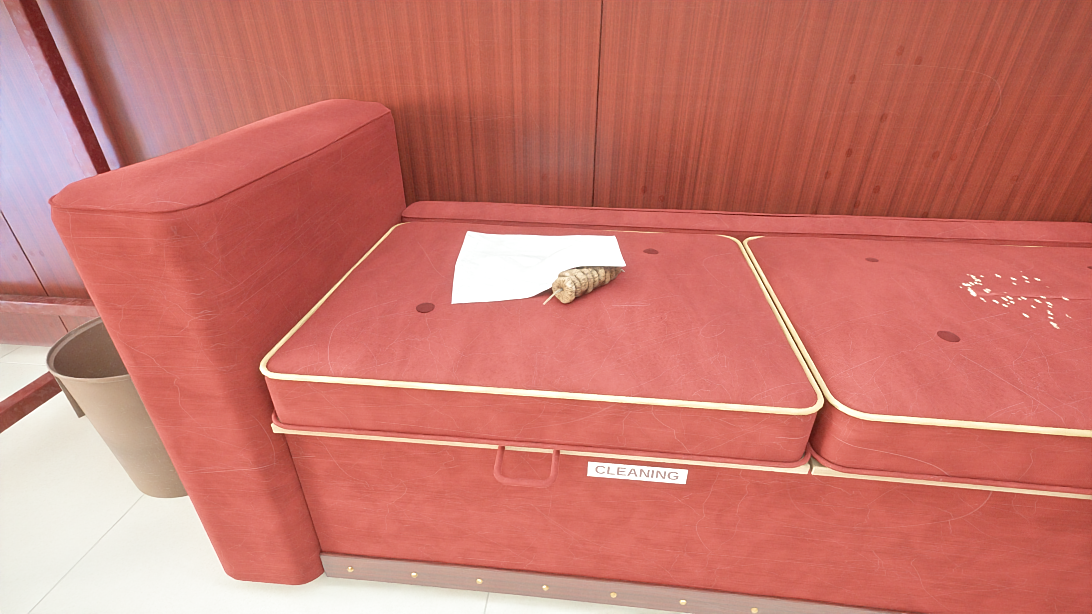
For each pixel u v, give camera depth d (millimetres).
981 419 496
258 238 563
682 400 518
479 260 717
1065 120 849
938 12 795
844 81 850
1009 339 579
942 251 793
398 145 973
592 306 633
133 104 986
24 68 974
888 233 864
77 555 826
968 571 623
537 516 654
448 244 789
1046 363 547
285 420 582
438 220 927
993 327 597
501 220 915
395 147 914
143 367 561
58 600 766
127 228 480
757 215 907
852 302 657
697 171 942
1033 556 600
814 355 582
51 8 919
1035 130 860
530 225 915
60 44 947
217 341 539
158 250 487
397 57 898
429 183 1003
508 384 534
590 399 522
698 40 841
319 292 692
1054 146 869
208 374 558
